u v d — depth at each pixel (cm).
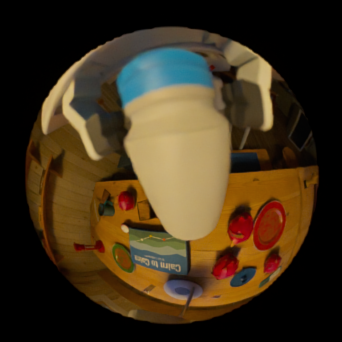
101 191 61.9
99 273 35.1
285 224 11.0
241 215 21.0
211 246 25.1
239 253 19.1
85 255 38.4
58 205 31.4
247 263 14.8
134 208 43.3
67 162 45.8
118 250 36.9
